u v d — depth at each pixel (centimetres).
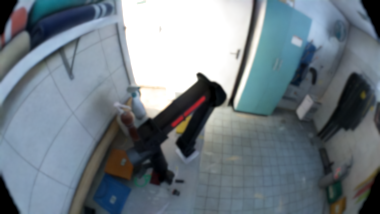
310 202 74.1
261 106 181.0
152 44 185.3
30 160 11.3
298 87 168.4
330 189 65.6
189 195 45.3
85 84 40.7
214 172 131.7
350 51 60.5
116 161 51.5
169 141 66.1
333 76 127.5
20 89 9.3
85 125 43.1
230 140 165.6
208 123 187.6
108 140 58.8
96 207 32.8
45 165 18.1
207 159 144.5
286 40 103.4
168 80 196.5
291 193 96.4
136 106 67.0
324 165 109.8
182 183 49.2
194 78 181.4
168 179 33.7
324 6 56.6
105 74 52.9
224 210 96.9
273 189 107.3
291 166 126.5
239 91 185.4
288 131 175.2
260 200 100.0
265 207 91.9
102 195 36.8
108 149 58.1
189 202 42.8
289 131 175.1
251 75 149.4
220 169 134.5
